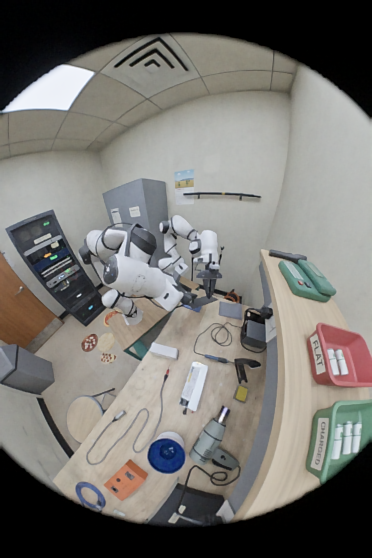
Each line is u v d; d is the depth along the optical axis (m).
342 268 0.186
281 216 0.745
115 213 1.348
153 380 0.413
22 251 0.578
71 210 1.282
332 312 0.166
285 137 0.419
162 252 1.654
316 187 0.284
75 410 0.344
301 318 0.175
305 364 0.108
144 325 0.853
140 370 0.446
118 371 1.025
